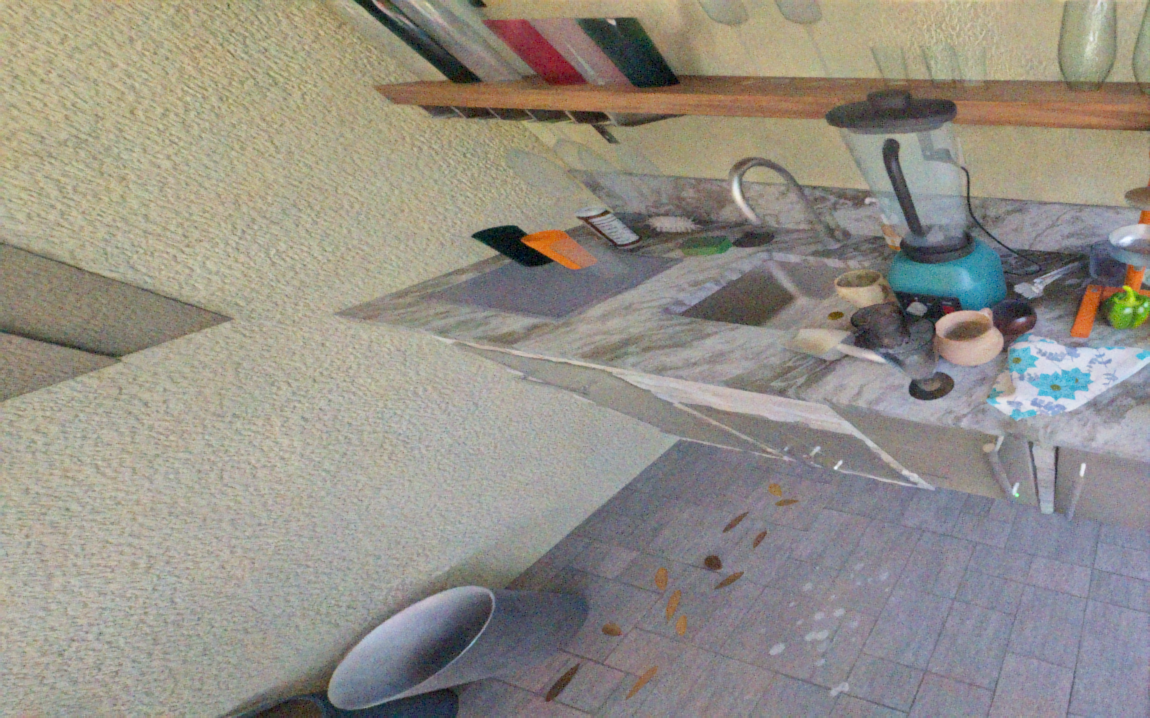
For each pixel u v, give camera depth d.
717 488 1.351
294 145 0.712
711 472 1.399
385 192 0.808
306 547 0.814
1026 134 0.725
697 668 0.981
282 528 0.785
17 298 0.550
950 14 0.590
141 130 0.602
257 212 0.695
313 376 0.779
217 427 0.704
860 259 0.925
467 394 0.975
